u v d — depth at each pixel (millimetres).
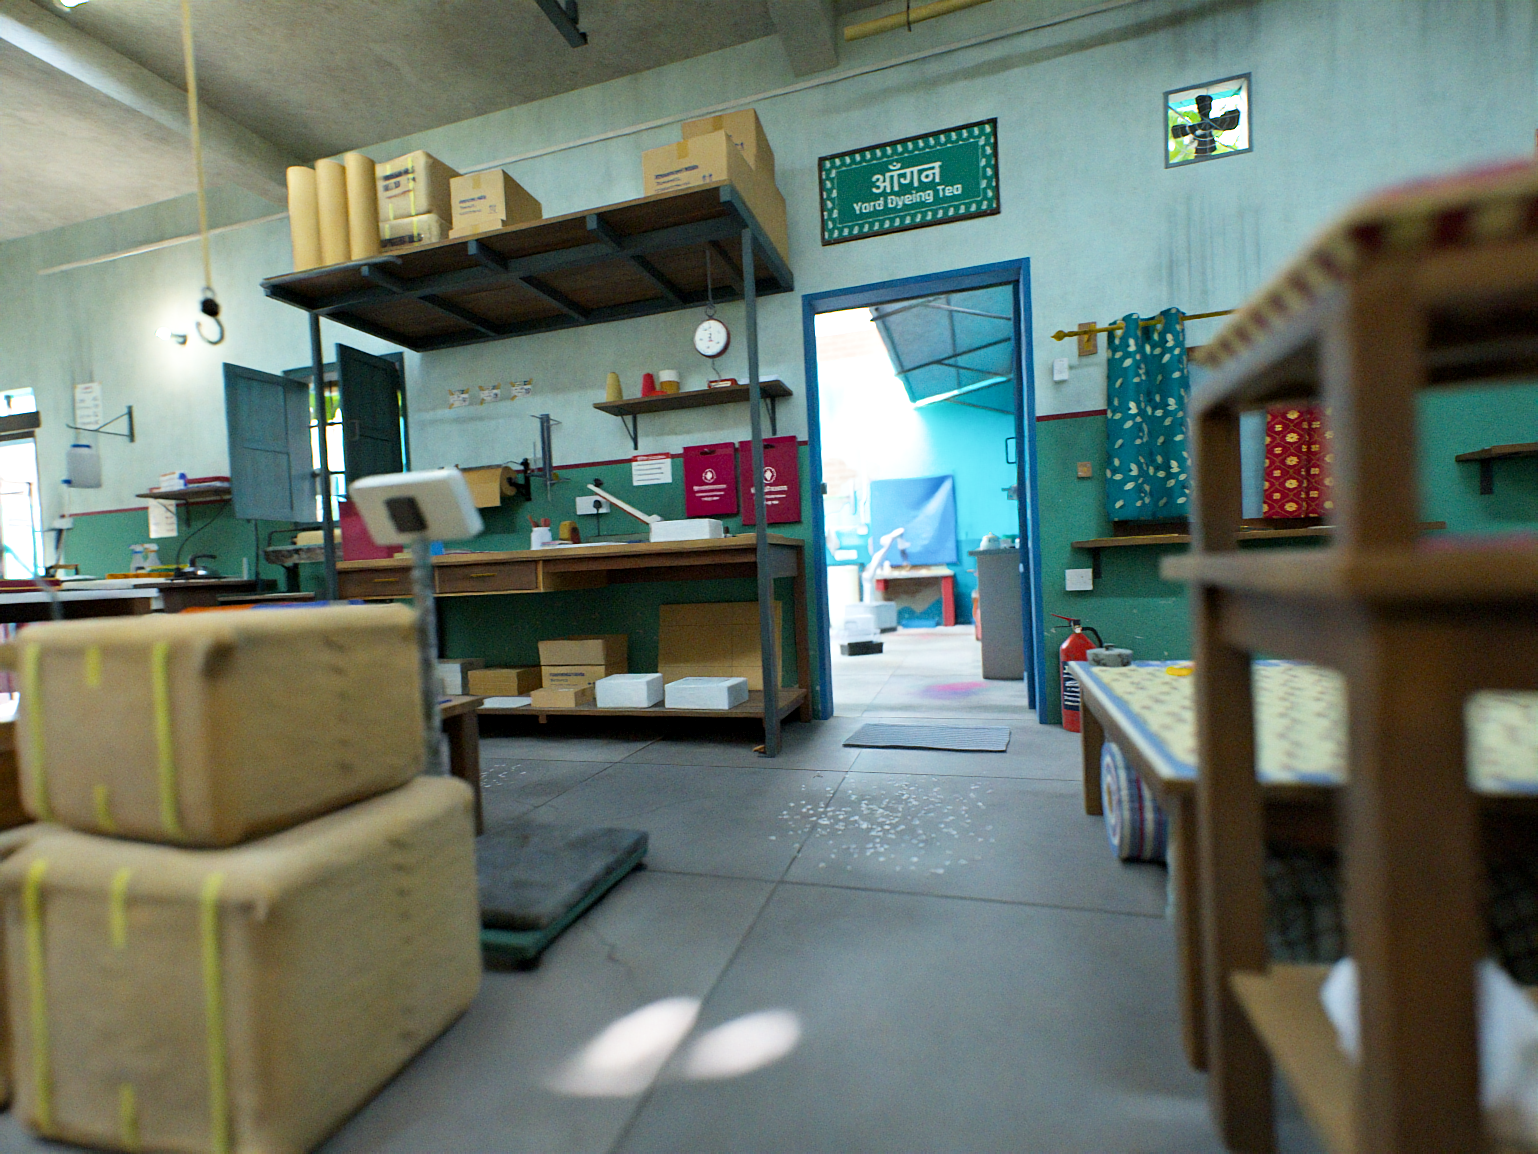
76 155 4083
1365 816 513
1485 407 2652
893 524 8245
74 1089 967
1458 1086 490
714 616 3522
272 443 4179
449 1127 983
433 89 3647
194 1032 906
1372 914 510
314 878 932
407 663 1178
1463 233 504
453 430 3991
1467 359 785
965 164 3139
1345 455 518
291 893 906
